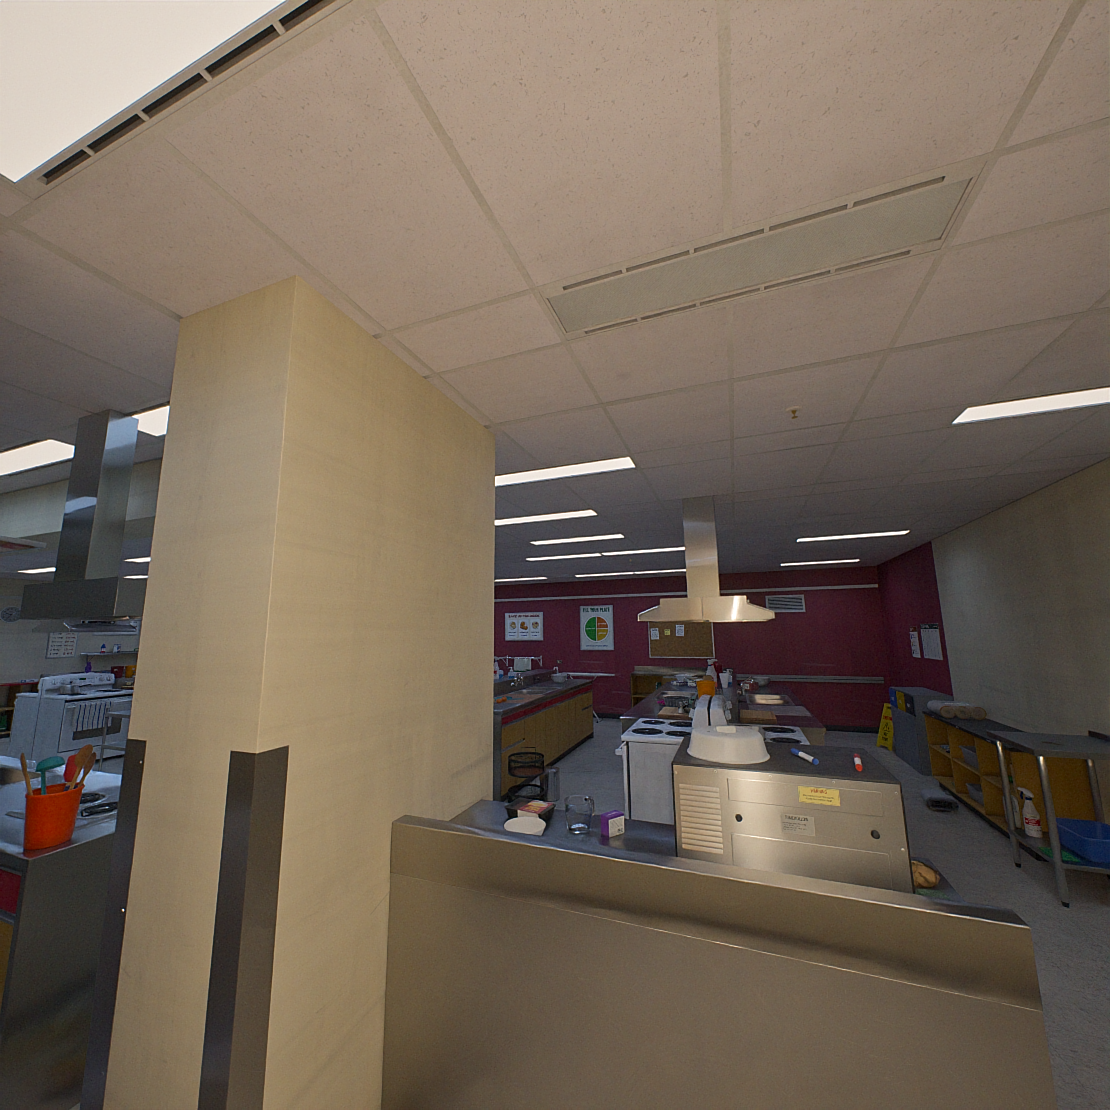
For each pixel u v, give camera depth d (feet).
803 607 27.373
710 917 4.079
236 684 4.149
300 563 4.475
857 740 23.745
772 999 3.841
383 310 5.197
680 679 22.909
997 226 4.193
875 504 13.454
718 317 5.371
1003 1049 3.317
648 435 8.575
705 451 9.367
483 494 7.947
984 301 5.154
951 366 6.424
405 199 3.873
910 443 9.071
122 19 2.743
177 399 5.094
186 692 4.369
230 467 4.606
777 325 5.522
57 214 3.976
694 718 10.989
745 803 4.537
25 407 7.296
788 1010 3.792
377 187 3.767
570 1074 4.309
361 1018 4.783
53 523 10.580
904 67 3.001
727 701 12.802
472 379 6.626
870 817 4.170
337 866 4.635
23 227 4.092
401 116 3.252
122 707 21.942
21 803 7.225
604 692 30.907
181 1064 3.760
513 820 5.920
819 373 6.564
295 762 4.281
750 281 4.859
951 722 14.981
